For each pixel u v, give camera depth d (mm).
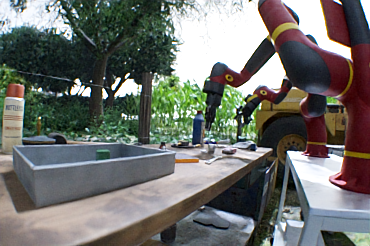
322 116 974
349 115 379
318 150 957
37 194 167
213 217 1263
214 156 689
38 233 121
